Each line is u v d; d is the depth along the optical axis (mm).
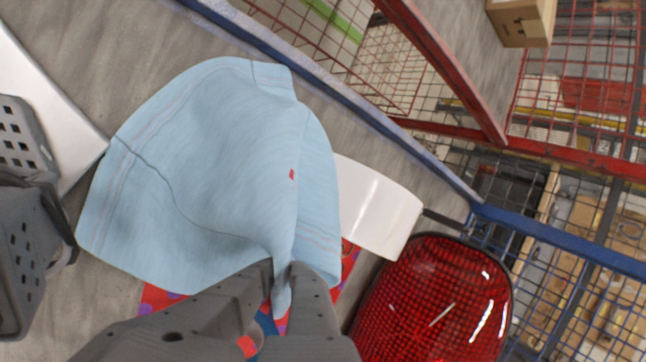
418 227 395
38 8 100
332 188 156
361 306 331
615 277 1288
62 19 111
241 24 159
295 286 83
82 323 159
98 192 148
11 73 96
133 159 157
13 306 55
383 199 167
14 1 90
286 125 126
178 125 162
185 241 174
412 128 716
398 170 326
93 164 145
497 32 393
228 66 168
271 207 106
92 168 145
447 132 621
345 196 168
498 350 246
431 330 313
